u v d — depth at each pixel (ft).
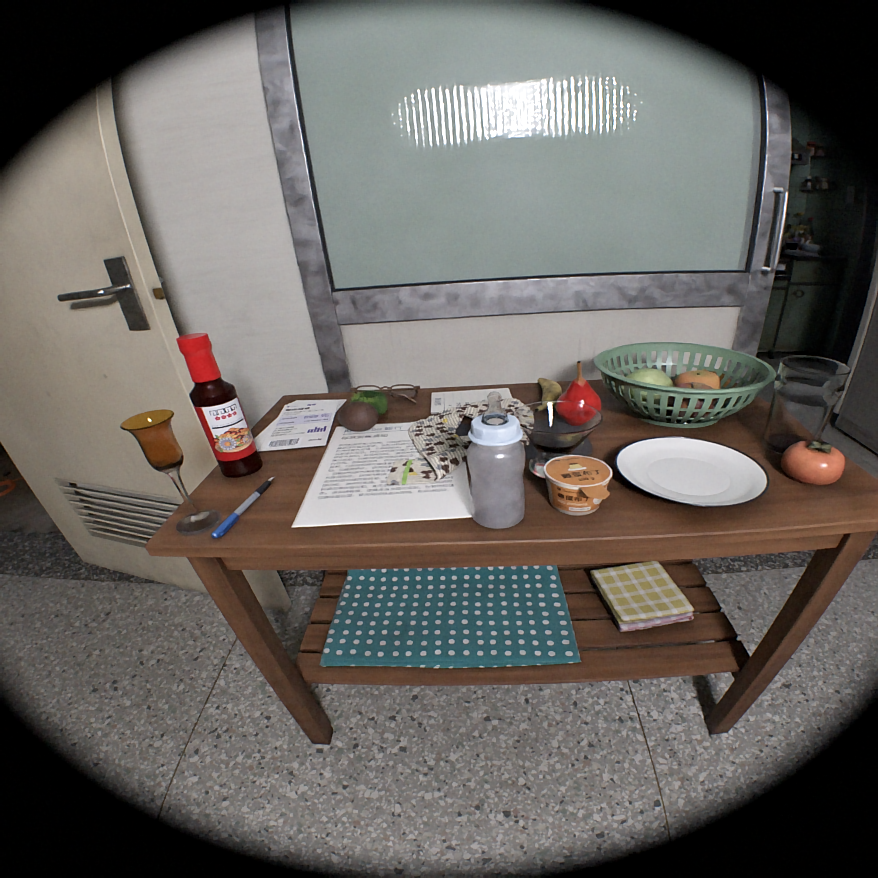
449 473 2.038
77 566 4.783
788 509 1.612
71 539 4.546
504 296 3.064
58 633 3.863
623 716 2.942
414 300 3.103
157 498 4.433
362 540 1.652
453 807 2.470
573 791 2.498
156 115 2.573
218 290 3.251
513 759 2.739
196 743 2.906
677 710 2.928
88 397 3.102
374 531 1.696
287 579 4.484
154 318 2.530
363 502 1.873
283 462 2.249
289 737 2.962
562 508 1.693
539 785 2.559
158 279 2.494
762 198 2.609
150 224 2.986
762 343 9.247
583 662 2.636
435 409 2.697
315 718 2.702
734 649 2.585
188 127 2.627
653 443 2.059
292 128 2.517
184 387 2.778
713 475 1.834
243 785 2.623
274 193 2.870
